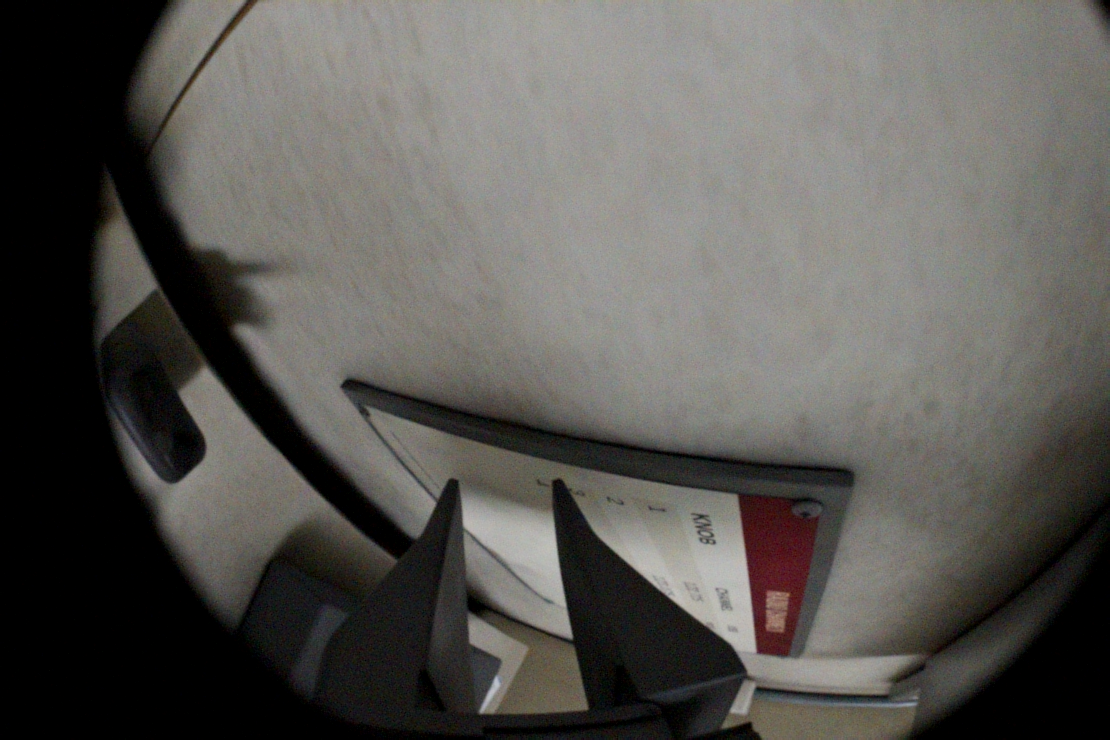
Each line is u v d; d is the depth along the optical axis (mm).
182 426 122
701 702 61
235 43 102
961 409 90
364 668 51
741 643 248
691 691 59
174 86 130
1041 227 62
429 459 201
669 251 94
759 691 382
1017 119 55
